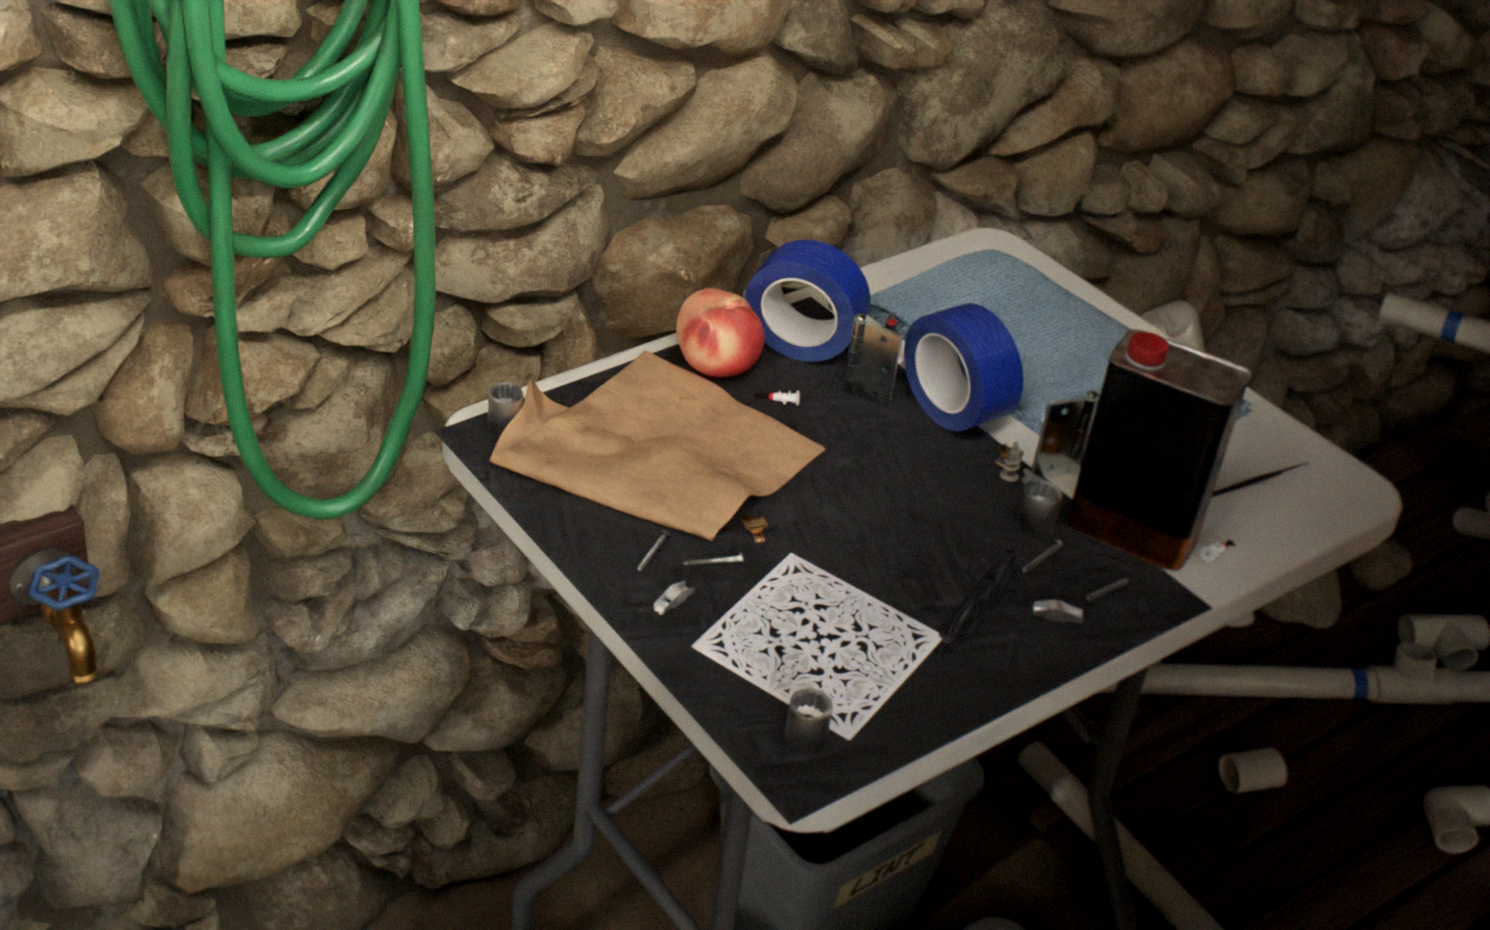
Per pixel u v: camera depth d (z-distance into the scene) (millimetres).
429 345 1851
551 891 2458
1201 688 2624
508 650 2311
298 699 2198
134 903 2188
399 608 2179
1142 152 2678
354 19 1733
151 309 1925
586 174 2130
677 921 1888
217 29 1621
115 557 1936
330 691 2201
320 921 2313
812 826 1470
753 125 2166
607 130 2071
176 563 1974
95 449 1953
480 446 1816
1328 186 2902
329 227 1956
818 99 2257
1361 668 2703
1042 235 2577
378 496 2141
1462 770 2546
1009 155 2521
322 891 2293
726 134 2150
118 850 2098
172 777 2170
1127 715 2049
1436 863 2415
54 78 1713
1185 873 2394
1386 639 2757
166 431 1914
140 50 1635
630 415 1856
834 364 1939
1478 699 2627
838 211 2342
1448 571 2879
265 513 2092
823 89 2259
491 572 2239
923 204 2406
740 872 1767
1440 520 2979
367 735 2304
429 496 2130
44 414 1894
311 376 2021
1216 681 2623
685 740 2563
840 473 1792
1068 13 2444
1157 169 2687
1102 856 2138
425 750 2370
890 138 2399
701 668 1575
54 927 2161
